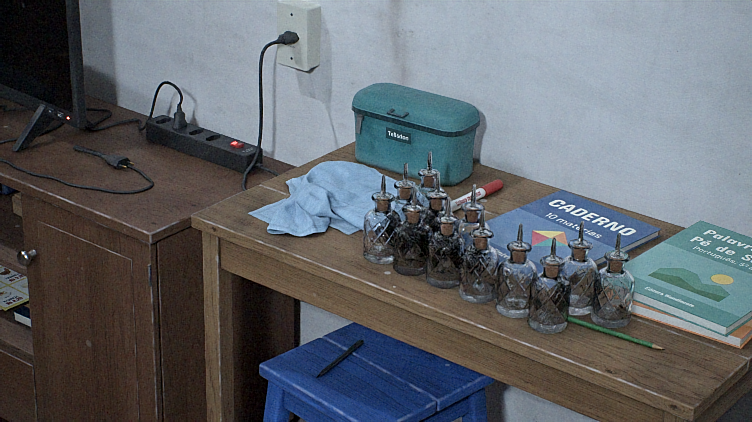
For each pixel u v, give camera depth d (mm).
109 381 2758
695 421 1948
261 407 2956
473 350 2120
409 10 2622
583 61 2433
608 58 2402
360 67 2734
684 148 2369
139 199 2667
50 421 2926
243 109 2959
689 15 2289
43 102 2863
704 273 2169
